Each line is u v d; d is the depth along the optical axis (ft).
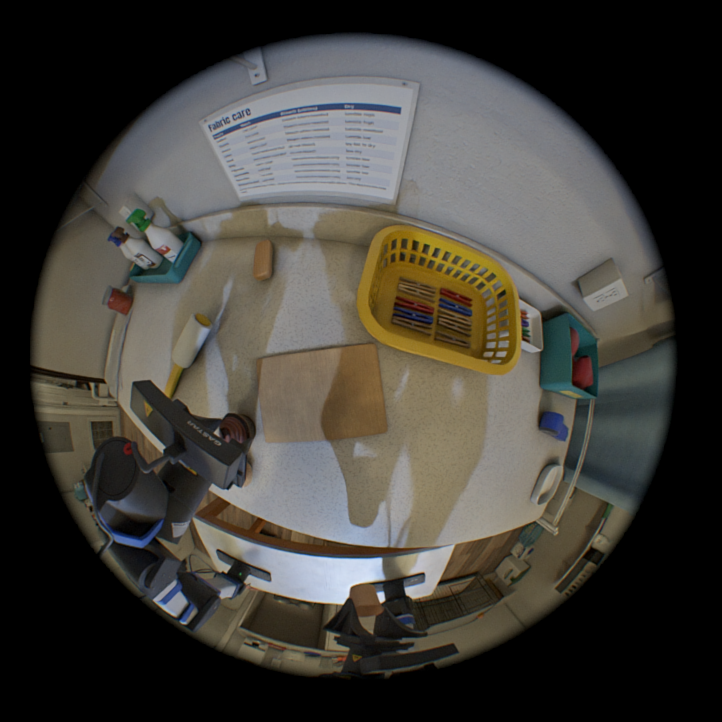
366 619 1.426
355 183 0.679
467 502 0.852
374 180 0.640
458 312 1.027
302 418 0.943
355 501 0.876
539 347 0.929
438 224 0.821
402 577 0.867
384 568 0.905
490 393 0.969
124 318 1.087
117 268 0.889
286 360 0.992
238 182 0.650
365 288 0.753
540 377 0.963
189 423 0.344
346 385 0.971
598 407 0.746
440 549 0.929
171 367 0.995
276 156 0.510
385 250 1.118
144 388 0.300
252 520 3.350
